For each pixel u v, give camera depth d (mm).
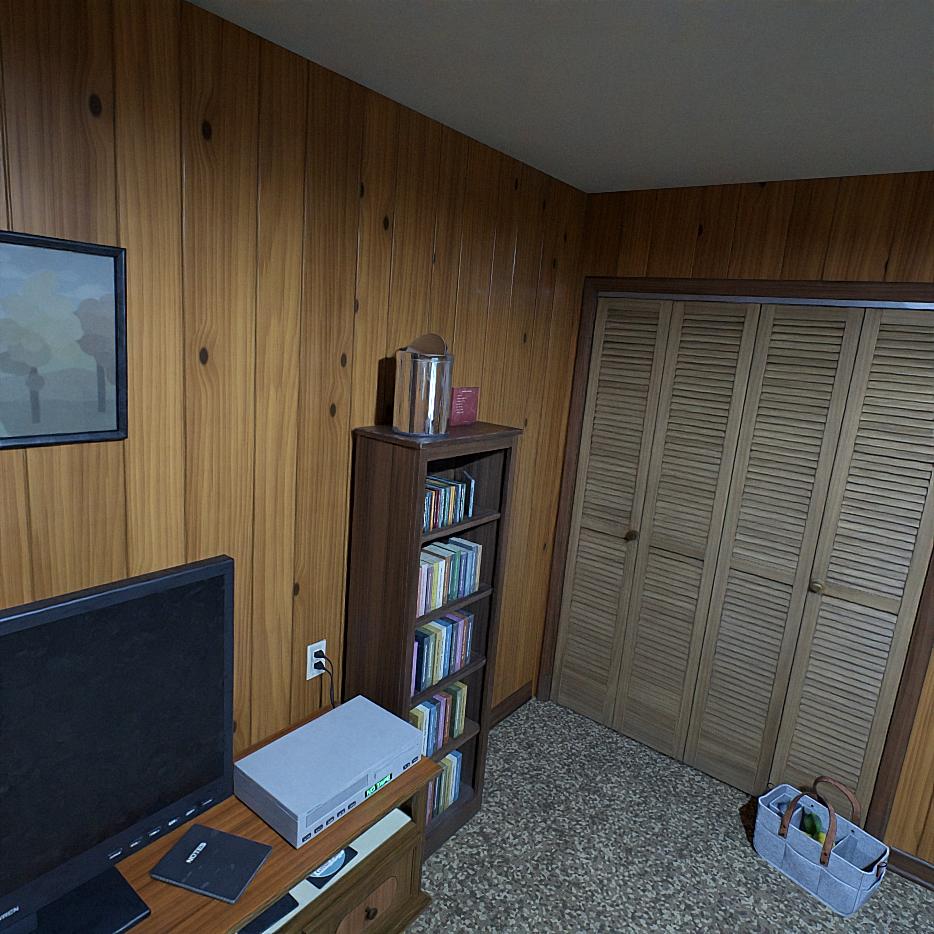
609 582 2926
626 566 2861
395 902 1764
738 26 1240
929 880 2255
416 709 2118
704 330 2548
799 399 2366
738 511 2536
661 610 2790
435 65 1547
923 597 2180
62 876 1204
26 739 1105
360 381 1917
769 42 1293
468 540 2310
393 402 2048
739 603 2579
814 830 2314
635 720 2922
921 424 2143
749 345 2441
